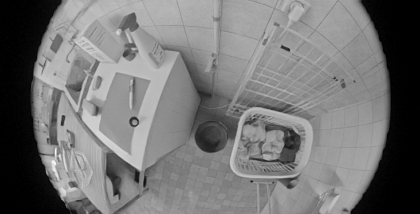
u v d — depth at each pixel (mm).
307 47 269
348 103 364
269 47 340
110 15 284
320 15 132
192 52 561
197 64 681
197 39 448
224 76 743
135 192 954
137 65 418
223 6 257
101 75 422
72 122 403
